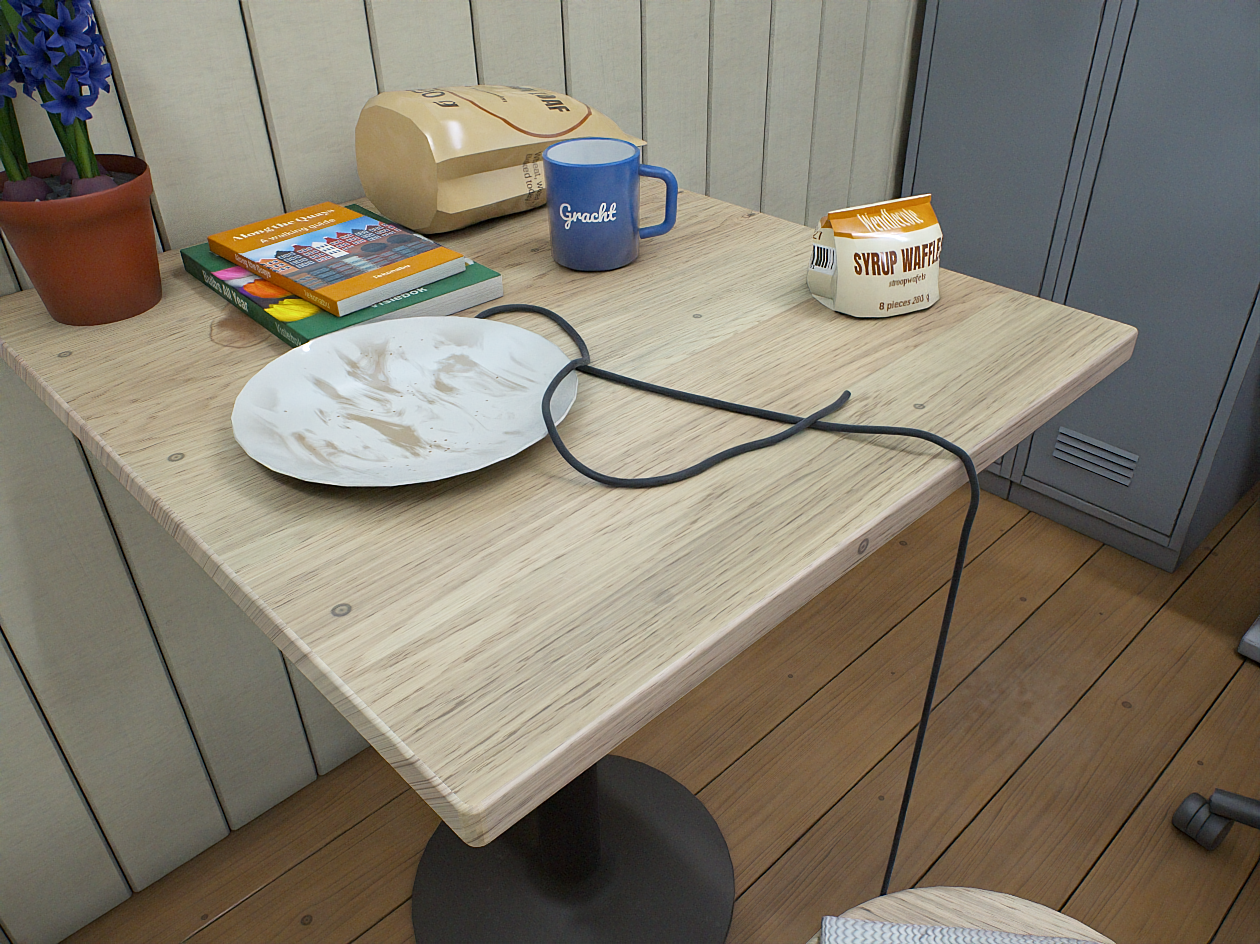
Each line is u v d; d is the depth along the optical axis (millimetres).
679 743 1370
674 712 1417
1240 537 1725
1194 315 1449
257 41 900
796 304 793
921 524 1772
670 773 1328
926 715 719
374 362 703
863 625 1559
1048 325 754
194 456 622
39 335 770
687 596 504
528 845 1217
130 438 641
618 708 444
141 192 759
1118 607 1583
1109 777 1310
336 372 689
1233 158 1332
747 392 677
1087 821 1254
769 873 1202
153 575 1040
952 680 1458
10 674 974
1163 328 1488
